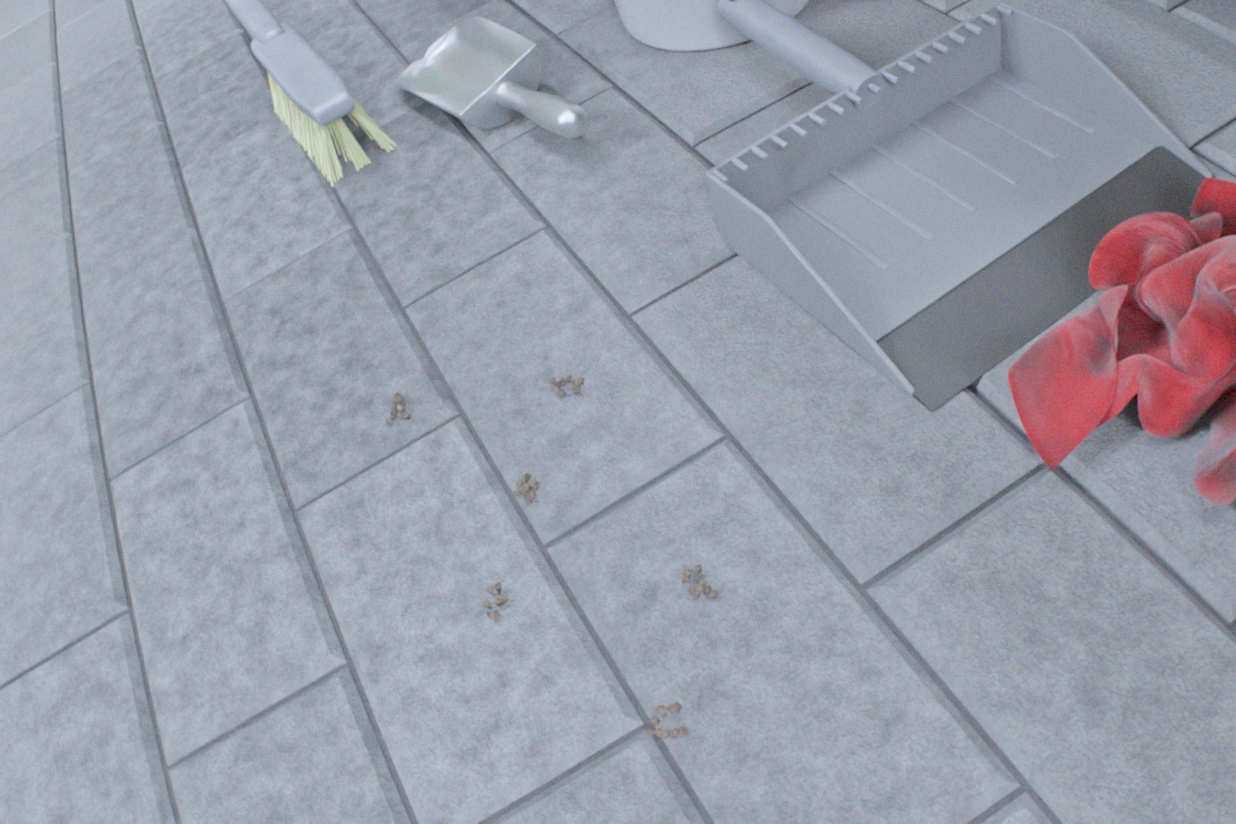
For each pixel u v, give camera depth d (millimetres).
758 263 505
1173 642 340
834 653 374
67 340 643
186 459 536
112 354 616
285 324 588
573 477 460
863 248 497
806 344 474
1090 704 335
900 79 526
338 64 786
